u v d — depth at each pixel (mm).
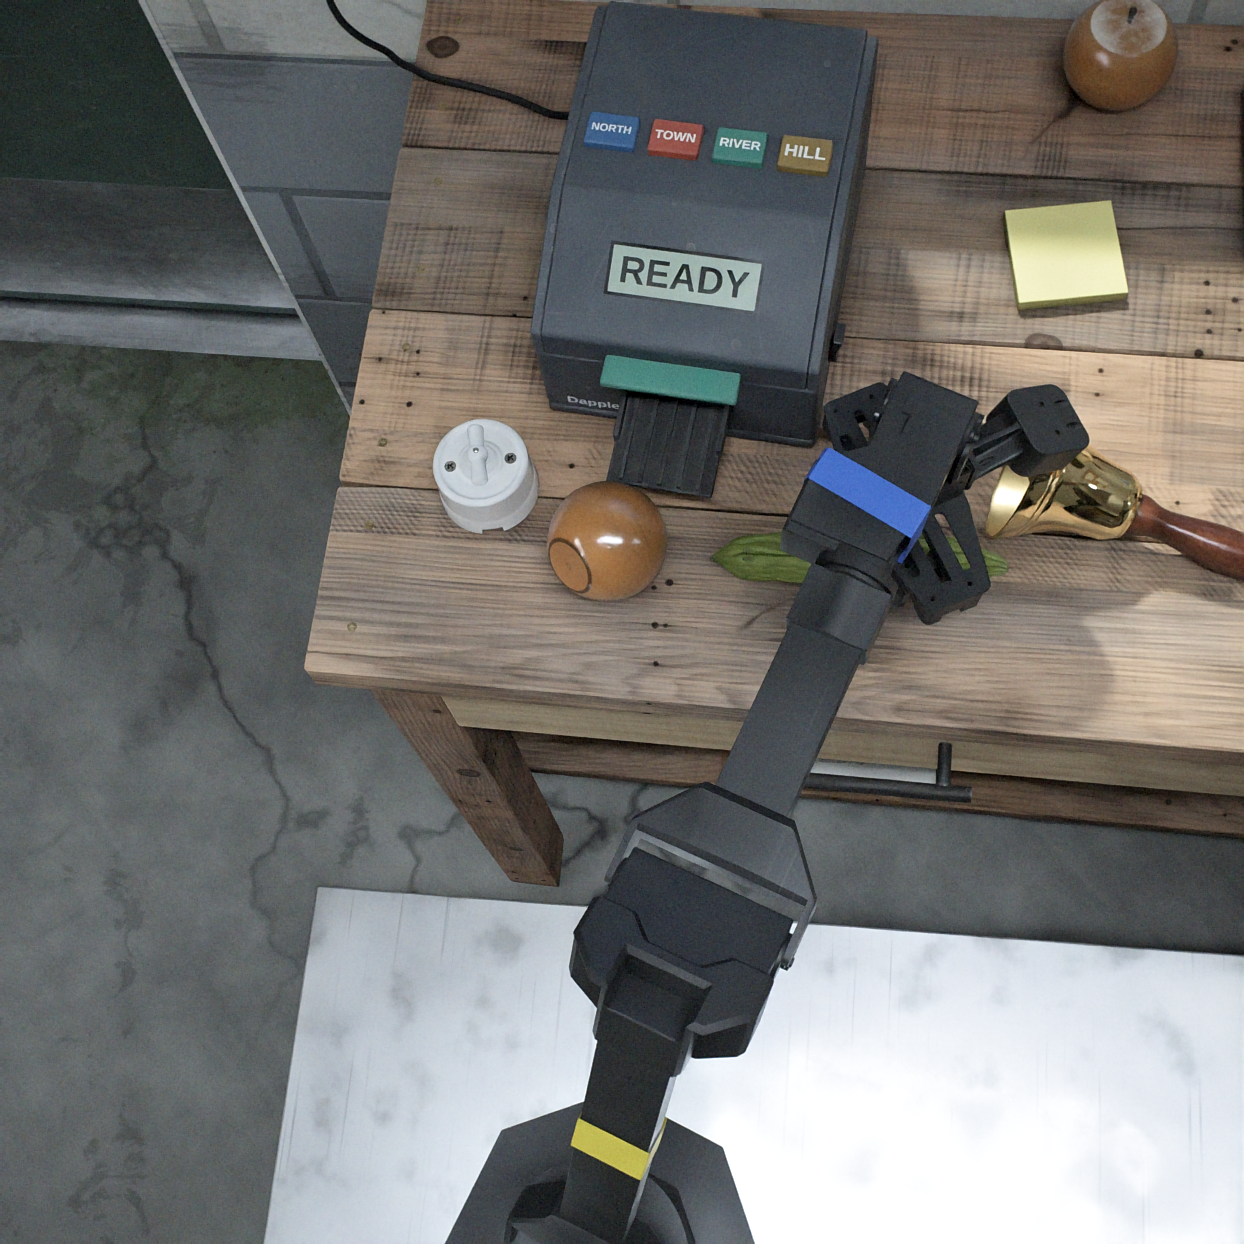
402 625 1122
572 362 1087
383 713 2056
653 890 814
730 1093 1154
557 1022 1180
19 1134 1922
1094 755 1161
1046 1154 1124
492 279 1206
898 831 1955
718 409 1103
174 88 1797
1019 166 1202
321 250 1701
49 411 2239
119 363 2255
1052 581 1095
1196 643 1073
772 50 1072
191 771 2052
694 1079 1159
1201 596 1083
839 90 1057
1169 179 1188
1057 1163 1121
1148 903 1904
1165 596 1085
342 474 1164
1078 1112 1131
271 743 2055
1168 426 1125
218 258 2125
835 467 869
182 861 2014
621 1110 842
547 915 1206
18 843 2039
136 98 1822
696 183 1043
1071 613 1086
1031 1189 1117
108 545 2164
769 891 819
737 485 1136
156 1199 1885
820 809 1971
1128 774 1197
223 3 1352
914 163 1210
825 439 1142
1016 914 1912
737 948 797
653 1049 788
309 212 1636
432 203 1232
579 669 1101
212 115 1501
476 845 1991
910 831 1954
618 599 1080
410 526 1146
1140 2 1160
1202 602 1081
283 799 2030
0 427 2237
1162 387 1135
